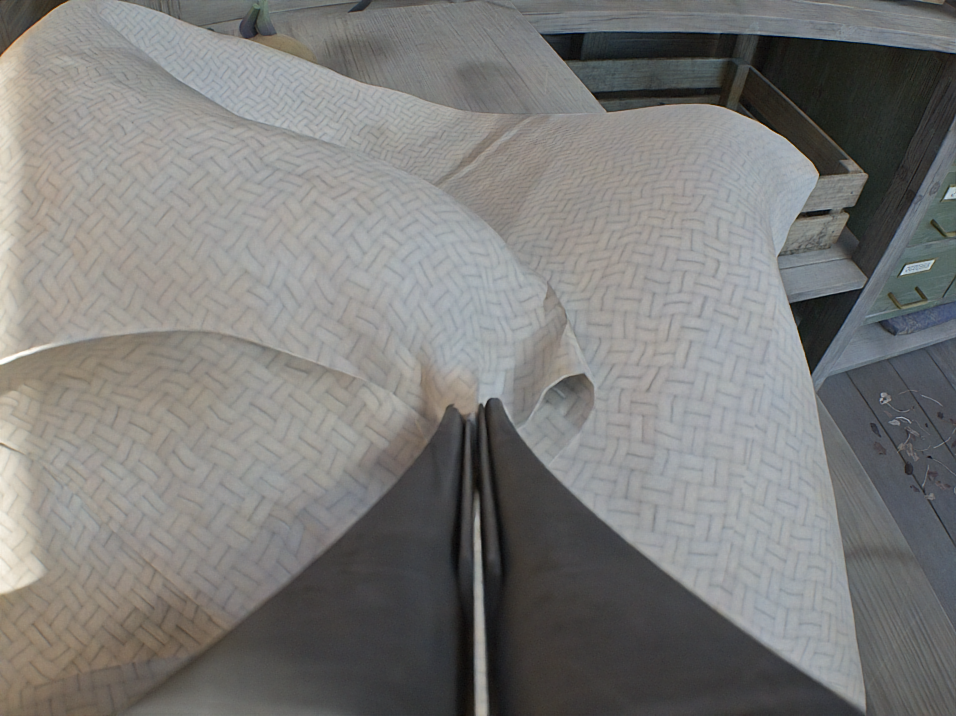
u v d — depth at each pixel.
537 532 0.059
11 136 0.124
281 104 0.236
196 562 0.110
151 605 0.108
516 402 0.134
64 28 0.154
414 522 0.061
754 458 0.116
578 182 0.169
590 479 0.124
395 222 0.126
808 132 0.847
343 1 0.432
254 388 0.110
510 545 0.060
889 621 0.164
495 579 0.056
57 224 0.116
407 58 0.337
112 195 0.119
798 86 1.024
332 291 0.121
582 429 0.130
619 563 0.052
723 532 0.111
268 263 0.120
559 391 0.134
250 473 0.112
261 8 0.252
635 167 0.159
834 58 0.926
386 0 0.435
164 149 0.124
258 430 0.112
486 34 0.361
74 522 0.107
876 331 1.367
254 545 0.111
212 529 0.110
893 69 0.820
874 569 0.174
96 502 0.108
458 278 0.129
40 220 0.116
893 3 0.583
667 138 0.165
